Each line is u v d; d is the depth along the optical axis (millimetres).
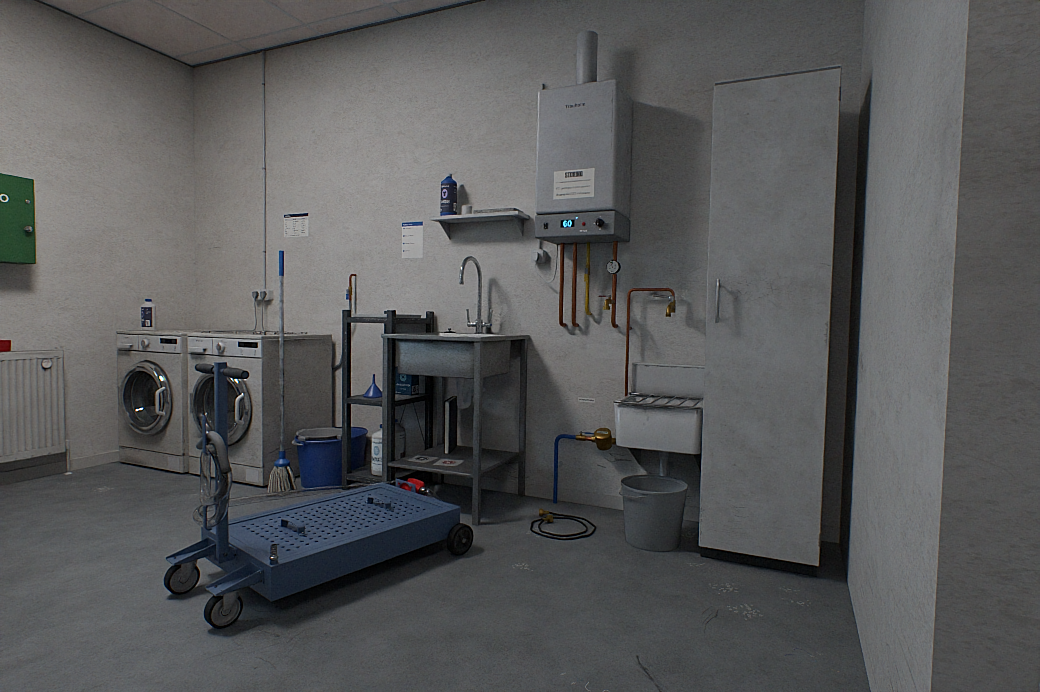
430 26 3408
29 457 3319
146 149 3948
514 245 3245
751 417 2305
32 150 3362
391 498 2582
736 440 2332
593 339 3080
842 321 2606
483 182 3307
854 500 2128
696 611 1993
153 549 2430
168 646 1728
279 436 3389
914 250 1242
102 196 3709
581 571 2292
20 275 3332
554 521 2852
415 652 1720
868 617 1672
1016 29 883
